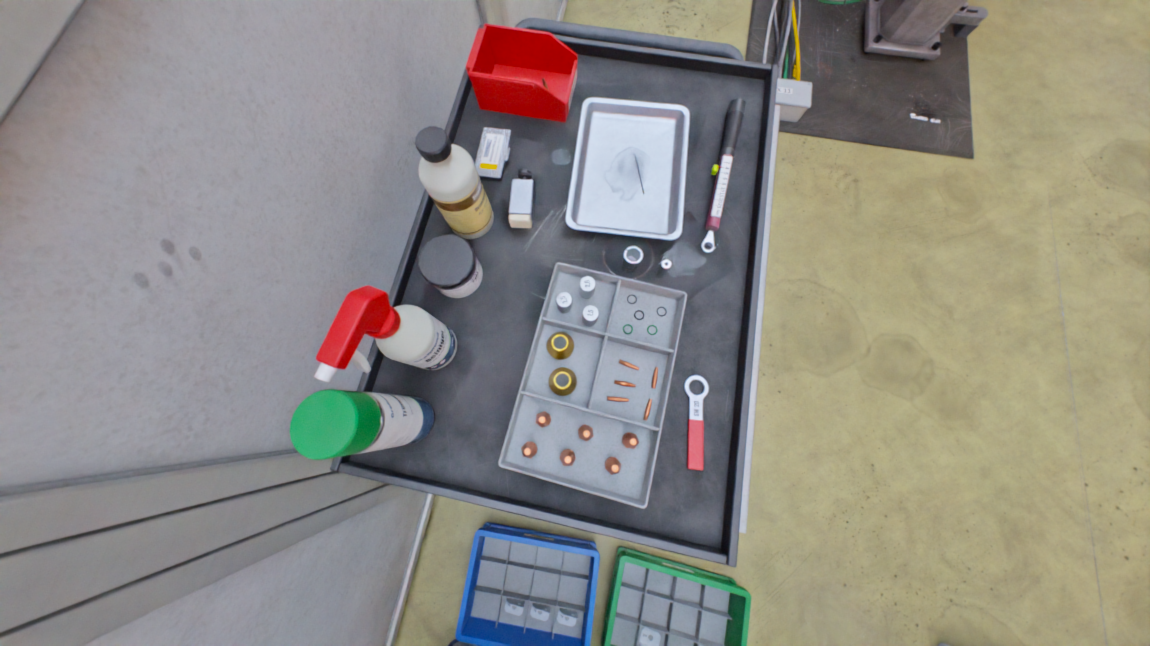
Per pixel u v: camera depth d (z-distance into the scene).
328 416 0.352
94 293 0.324
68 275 0.306
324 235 0.570
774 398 1.388
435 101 0.814
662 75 0.692
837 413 1.370
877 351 1.422
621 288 0.588
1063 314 1.438
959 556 1.248
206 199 0.396
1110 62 1.716
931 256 1.510
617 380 0.547
